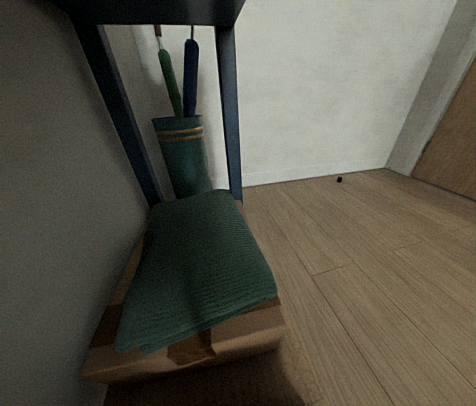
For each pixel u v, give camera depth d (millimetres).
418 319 410
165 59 573
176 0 214
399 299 457
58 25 239
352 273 538
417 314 421
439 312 420
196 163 657
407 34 830
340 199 941
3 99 156
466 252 583
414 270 534
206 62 703
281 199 961
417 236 667
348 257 594
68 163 231
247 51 717
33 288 159
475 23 745
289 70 801
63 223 208
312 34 737
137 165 406
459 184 933
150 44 624
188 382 207
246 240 230
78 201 239
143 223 455
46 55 213
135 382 190
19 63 176
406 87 1005
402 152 1208
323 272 547
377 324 408
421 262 558
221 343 170
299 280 527
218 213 283
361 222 760
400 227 719
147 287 177
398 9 755
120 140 397
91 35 264
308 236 696
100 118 325
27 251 160
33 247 166
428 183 1087
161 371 184
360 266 559
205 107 802
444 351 351
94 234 262
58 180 210
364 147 1194
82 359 196
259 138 961
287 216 820
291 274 547
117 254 313
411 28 818
